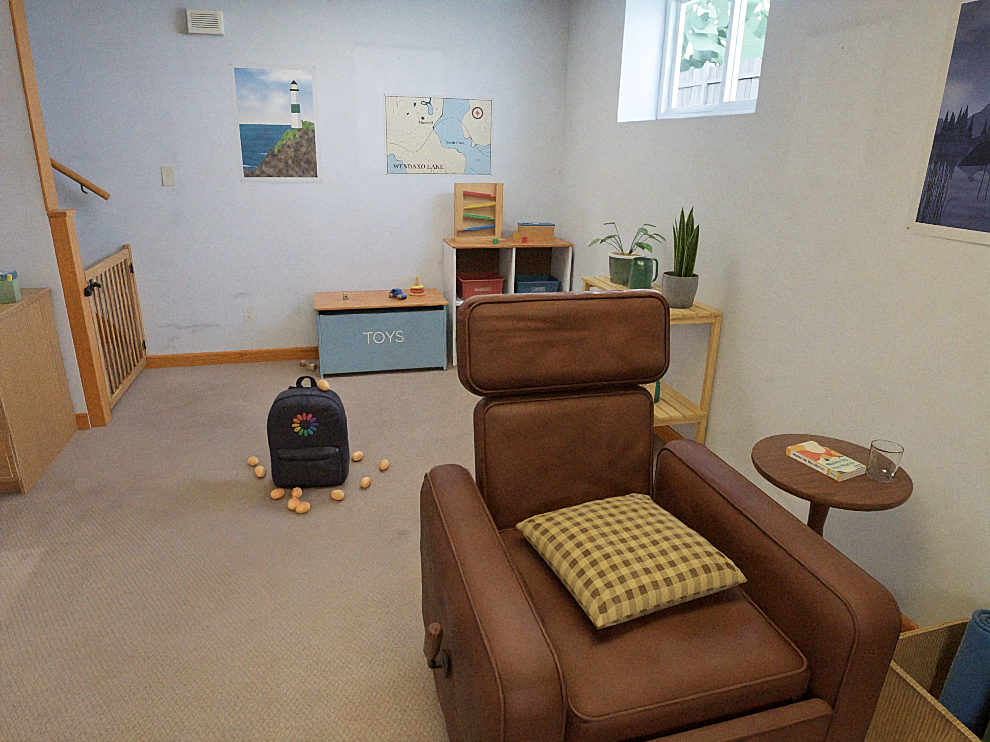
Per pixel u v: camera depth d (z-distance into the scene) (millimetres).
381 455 2943
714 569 1310
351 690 1656
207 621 1882
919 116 1691
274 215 3902
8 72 2565
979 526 1603
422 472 2798
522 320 1586
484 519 1391
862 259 1920
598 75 3623
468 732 1136
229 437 3082
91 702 1583
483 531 1340
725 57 2870
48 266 2850
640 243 2967
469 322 1580
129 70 3444
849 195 1949
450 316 4149
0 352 2396
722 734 1092
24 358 2590
